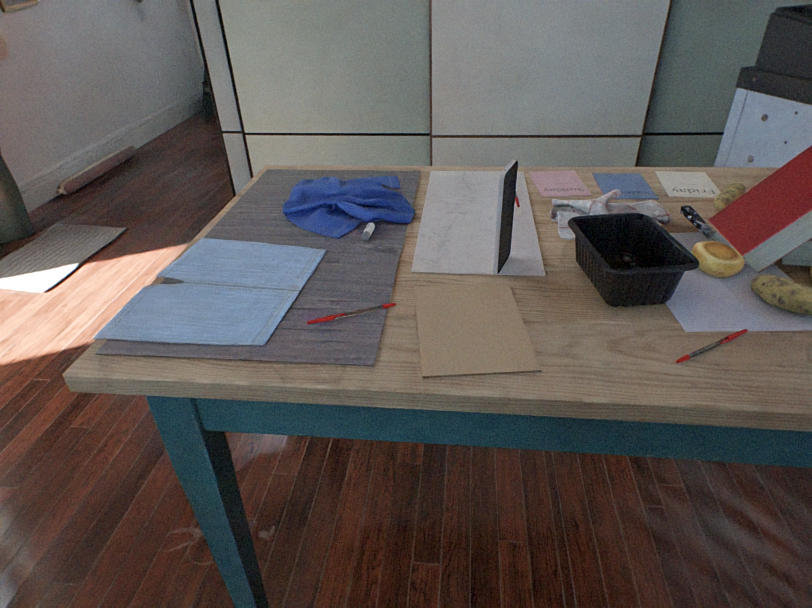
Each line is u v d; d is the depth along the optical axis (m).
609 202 1.101
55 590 1.233
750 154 1.780
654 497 1.388
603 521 1.334
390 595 1.197
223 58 2.652
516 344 0.714
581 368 0.676
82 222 2.923
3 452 1.579
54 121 3.251
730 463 1.472
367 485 1.441
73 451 1.573
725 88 2.472
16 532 1.360
